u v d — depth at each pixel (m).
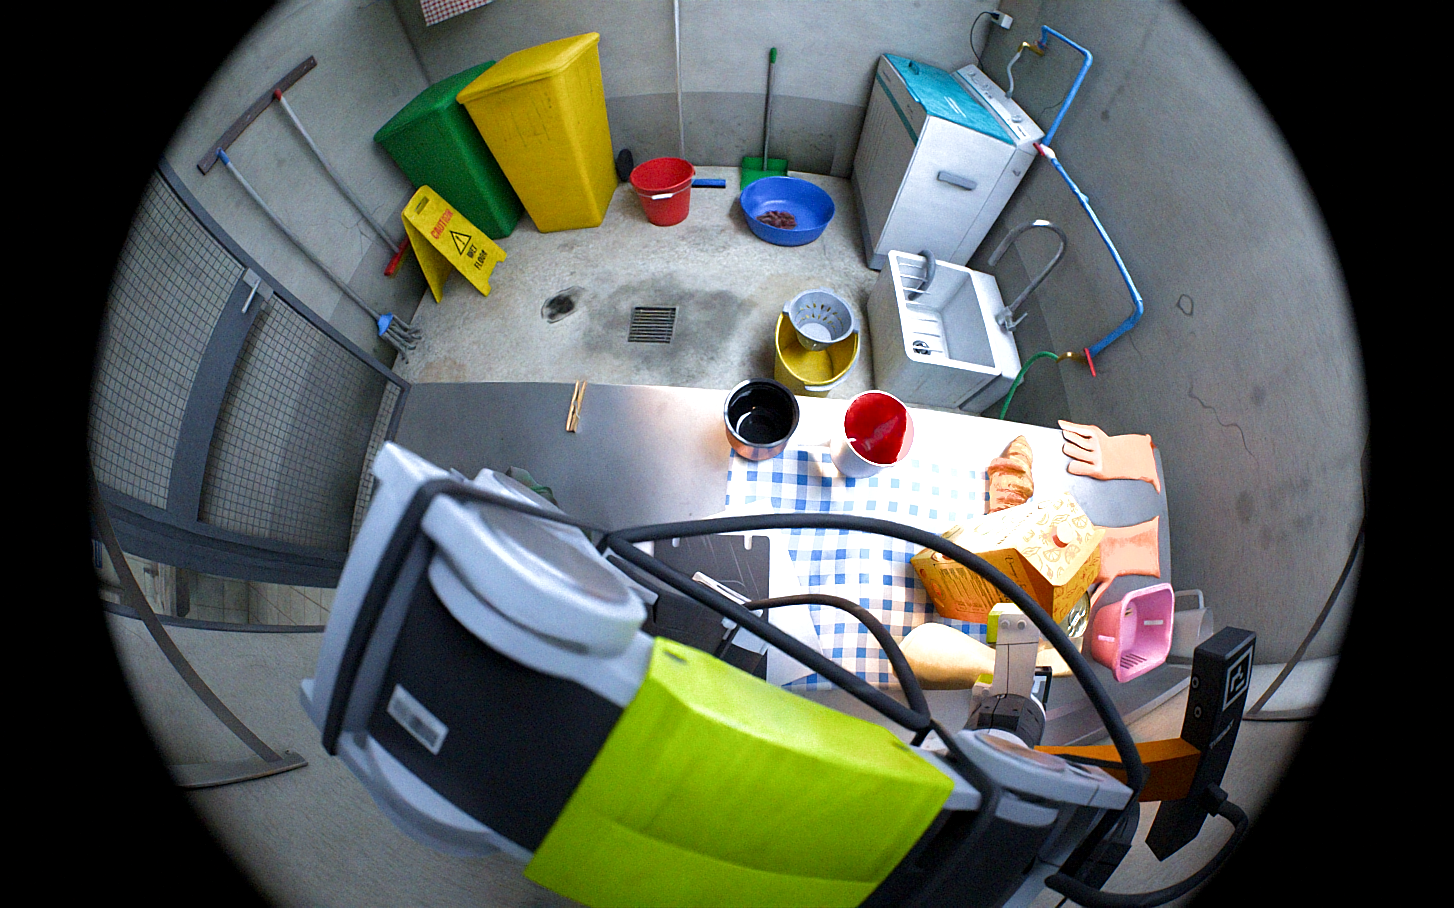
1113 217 0.575
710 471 0.473
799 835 0.053
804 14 0.906
